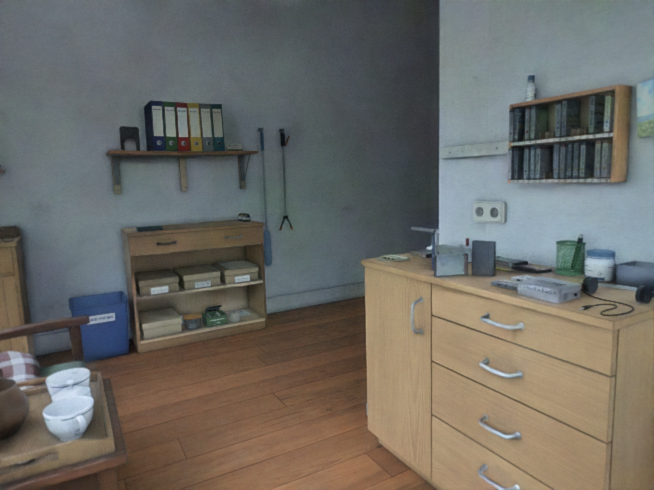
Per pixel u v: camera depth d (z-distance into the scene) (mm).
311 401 2299
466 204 1879
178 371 2719
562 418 1109
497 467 1303
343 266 4177
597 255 1315
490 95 1723
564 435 1109
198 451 1901
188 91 3358
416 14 4285
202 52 3377
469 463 1399
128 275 3095
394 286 1643
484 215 1775
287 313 3832
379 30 4105
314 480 1695
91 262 3161
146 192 3288
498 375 1268
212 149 3196
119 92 3137
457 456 1442
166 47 3253
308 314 3785
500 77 1677
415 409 1605
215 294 3587
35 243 2988
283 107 3733
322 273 4076
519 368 1205
